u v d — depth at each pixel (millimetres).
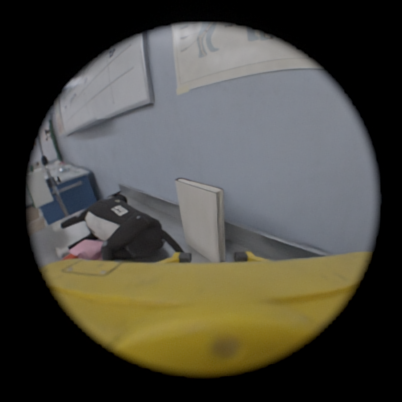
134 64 475
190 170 534
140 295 54
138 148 688
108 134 835
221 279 66
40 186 760
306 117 275
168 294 55
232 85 336
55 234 589
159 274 71
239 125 367
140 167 742
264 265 78
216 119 398
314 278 60
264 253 423
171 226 590
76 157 1594
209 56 333
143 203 785
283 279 62
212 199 323
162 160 611
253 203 430
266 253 418
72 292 52
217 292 56
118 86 580
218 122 398
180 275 70
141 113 579
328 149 273
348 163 258
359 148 235
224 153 425
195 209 385
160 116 521
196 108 421
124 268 77
